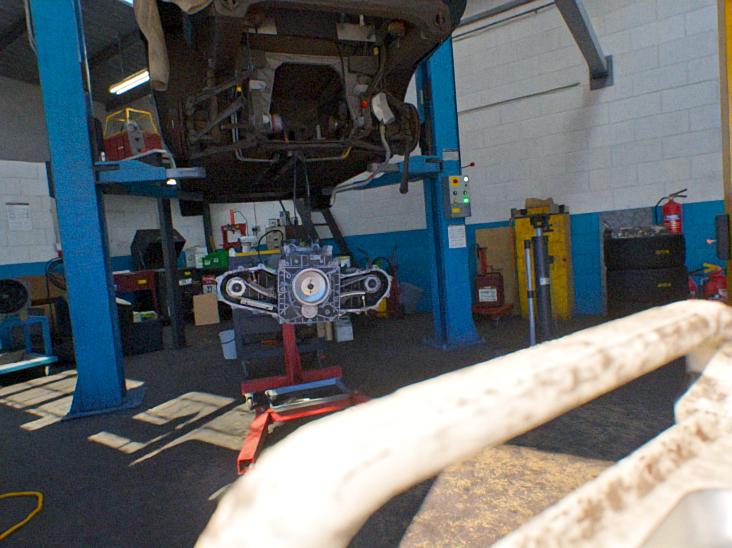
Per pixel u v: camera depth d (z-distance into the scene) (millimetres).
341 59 2639
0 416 3240
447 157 4020
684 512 238
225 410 2964
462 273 4110
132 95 9266
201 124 2664
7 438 2798
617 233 4155
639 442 2070
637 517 276
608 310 4333
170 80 2917
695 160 4400
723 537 239
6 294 4222
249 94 2664
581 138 4928
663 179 4558
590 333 296
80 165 3060
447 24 2215
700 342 329
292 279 2127
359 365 3772
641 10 4519
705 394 393
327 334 2815
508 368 238
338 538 157
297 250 2285
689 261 4507
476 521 1605
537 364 241
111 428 2816
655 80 4513
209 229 8366
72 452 2503
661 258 3905
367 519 1670
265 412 2348
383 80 2987
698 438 353
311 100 3419
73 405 3111
